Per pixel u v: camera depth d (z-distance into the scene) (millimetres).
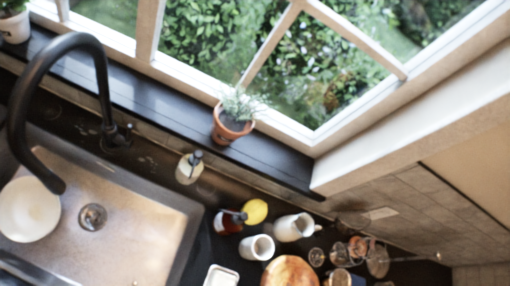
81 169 851
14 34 496
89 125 691
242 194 811
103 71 410
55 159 821
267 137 744
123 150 708
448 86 398
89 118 699
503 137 362
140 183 782
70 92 652
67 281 680
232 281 644
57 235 730
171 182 731
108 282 740
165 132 693
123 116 683
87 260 741
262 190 843
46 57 243
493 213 583
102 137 695
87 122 691
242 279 695
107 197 858
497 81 302
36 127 656
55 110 660
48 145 768
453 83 388
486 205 560
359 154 584
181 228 924
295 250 803
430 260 1075
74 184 823
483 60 337
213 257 690
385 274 903
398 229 842
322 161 736
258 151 710
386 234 917
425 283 997
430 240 863
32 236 667
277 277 704
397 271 952
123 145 648
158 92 655
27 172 757
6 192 640
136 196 902
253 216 725
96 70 403
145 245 845
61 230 743
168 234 895
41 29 575
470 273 1026
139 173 702
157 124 623
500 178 453
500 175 445
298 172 738
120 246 809
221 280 634
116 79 617
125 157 702
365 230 933
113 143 661
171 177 737
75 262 721
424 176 527
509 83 281
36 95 649
